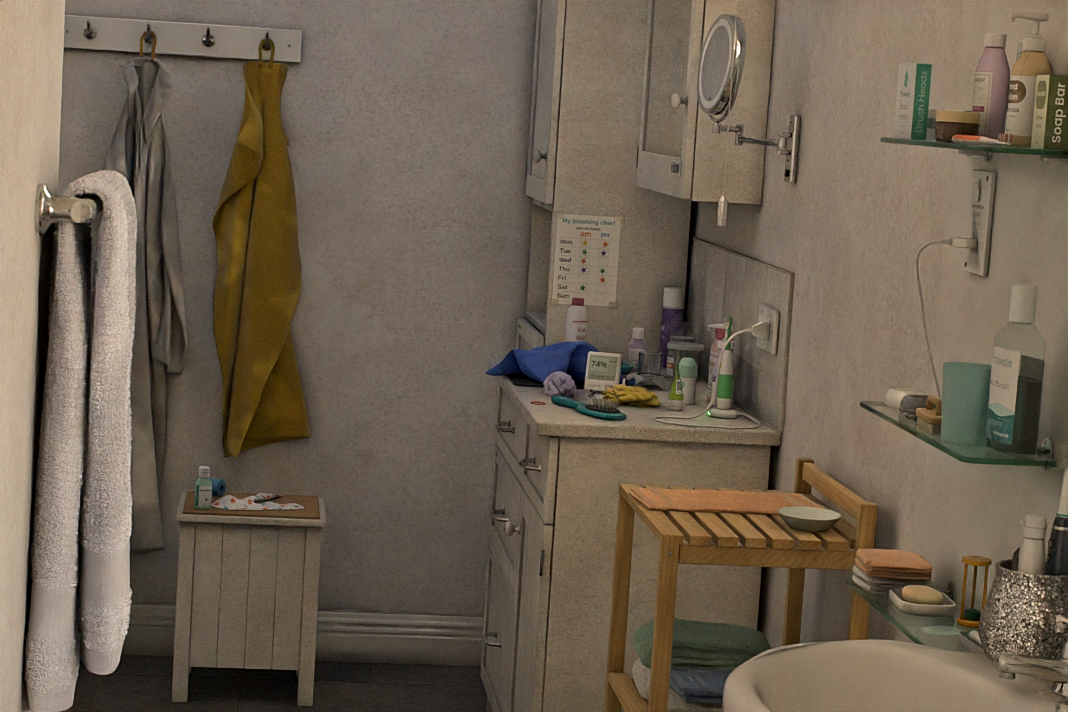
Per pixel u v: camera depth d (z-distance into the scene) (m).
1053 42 2.905
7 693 1.816
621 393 4.558
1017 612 2.606
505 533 4.669
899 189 3.586
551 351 4.783
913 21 3.554
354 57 5.586
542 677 4.327
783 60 4.458
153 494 5.490
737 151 4.574
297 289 5.531
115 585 1.937
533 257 5.656
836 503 3.677
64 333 1.892
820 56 4.154
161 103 5.440
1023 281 2.975
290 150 5.595
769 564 3.493
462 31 5.607
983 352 3.126
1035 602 2.601
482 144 5.645
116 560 1.934
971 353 3.179
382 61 5.594
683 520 3.592
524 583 4.616
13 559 1.811
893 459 3.544
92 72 5.520
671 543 3.469
